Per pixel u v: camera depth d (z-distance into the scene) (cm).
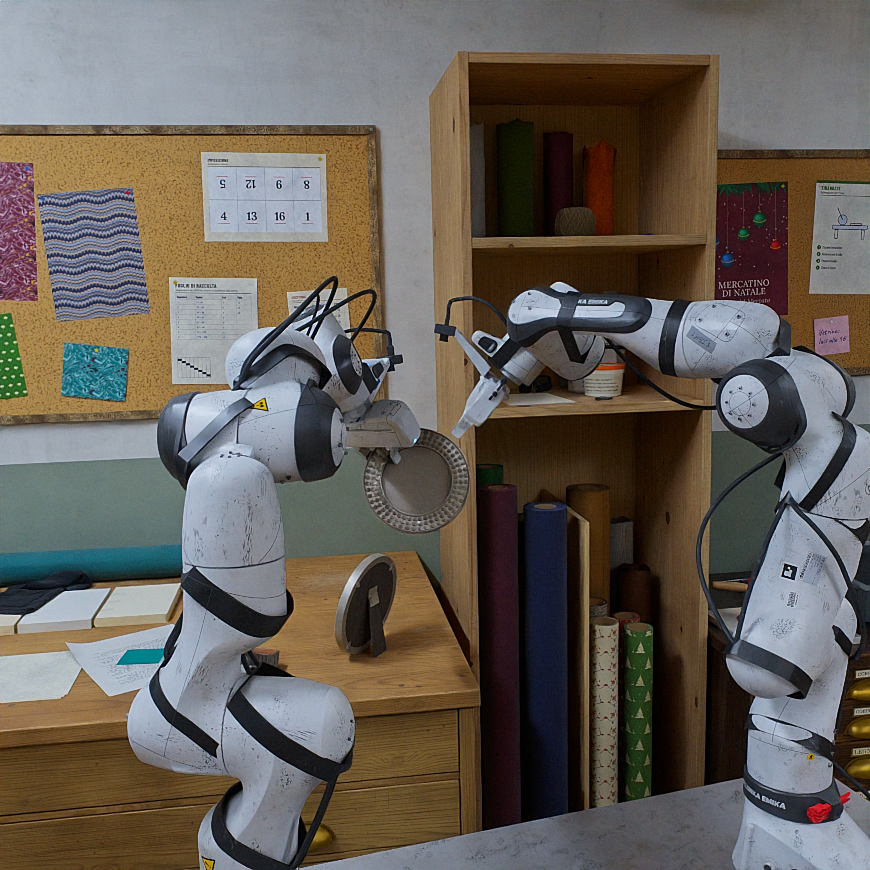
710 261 199.6
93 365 223.5
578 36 230.2
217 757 98.0
